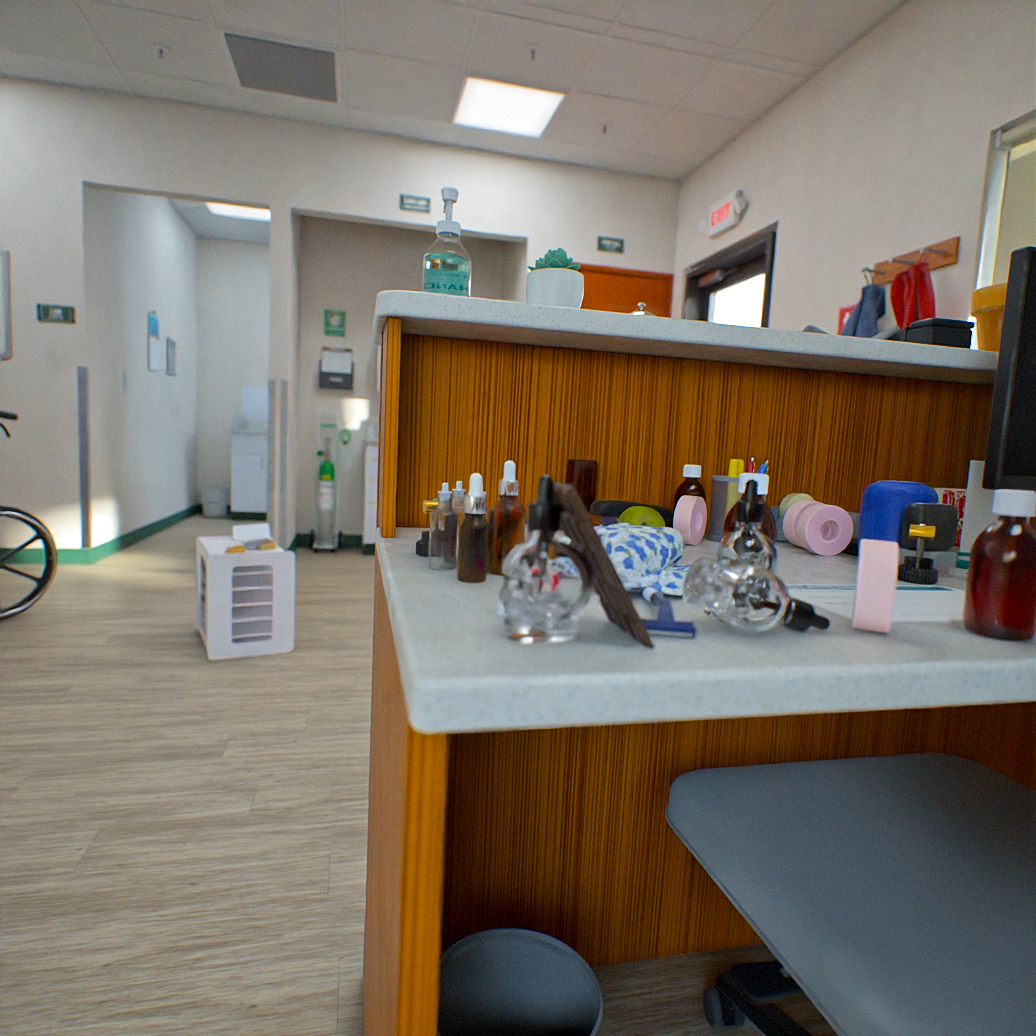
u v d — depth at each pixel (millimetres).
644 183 4729
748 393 1093
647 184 4735
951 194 2586
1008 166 2433
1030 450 919
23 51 3536
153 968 1076
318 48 3363
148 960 1092
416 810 390
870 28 2999
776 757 1159
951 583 737
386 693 595
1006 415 905
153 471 5466
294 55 3426
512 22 3084
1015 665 446
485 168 4463
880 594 477
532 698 367
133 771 1690
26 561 4097
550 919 1093
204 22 3202
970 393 1196
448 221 963
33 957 1086
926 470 1193
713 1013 1005
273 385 4312
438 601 533
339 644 2814
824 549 904
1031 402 910
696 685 390
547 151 4412
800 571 767
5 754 1743
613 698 378
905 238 2800
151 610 3194
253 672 2433
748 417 1098
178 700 2147
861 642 474
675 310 4816
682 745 1113
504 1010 844
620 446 1052
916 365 1017
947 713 1237
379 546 830
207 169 4081
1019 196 2388
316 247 5041
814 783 829
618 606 445
